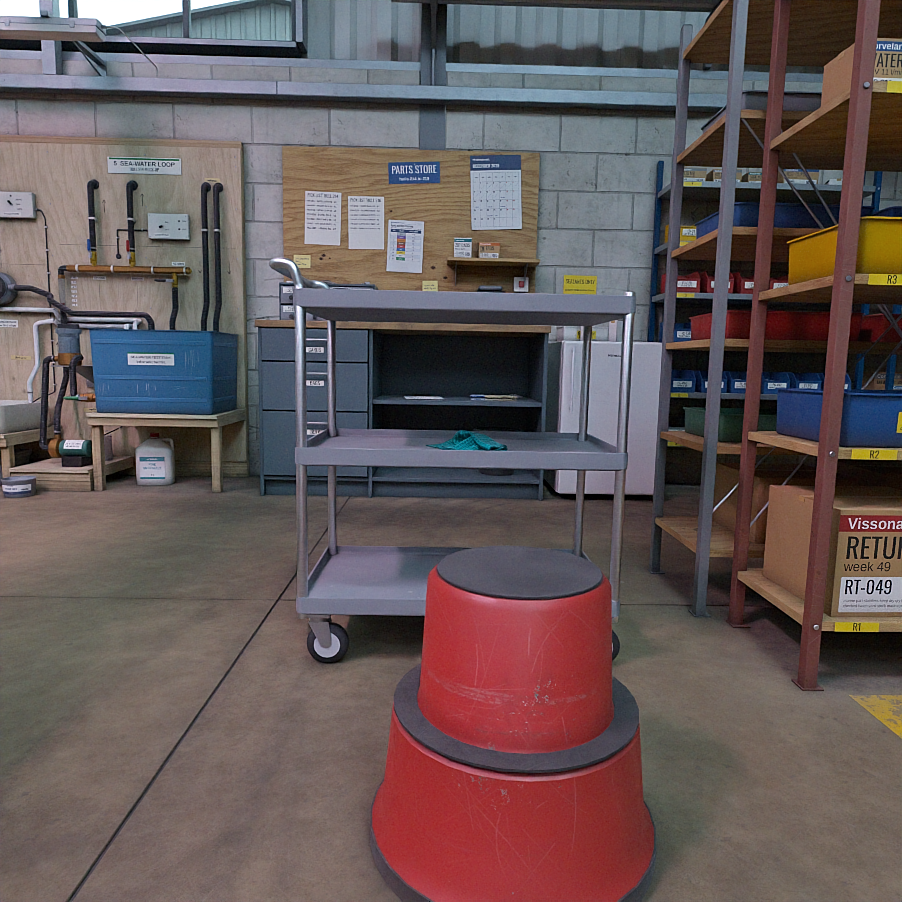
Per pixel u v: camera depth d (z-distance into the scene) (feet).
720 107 12.530
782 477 6.462
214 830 3.324
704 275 12.352
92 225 12.414
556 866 2.736
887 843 3.328
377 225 12.816
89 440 11.899
